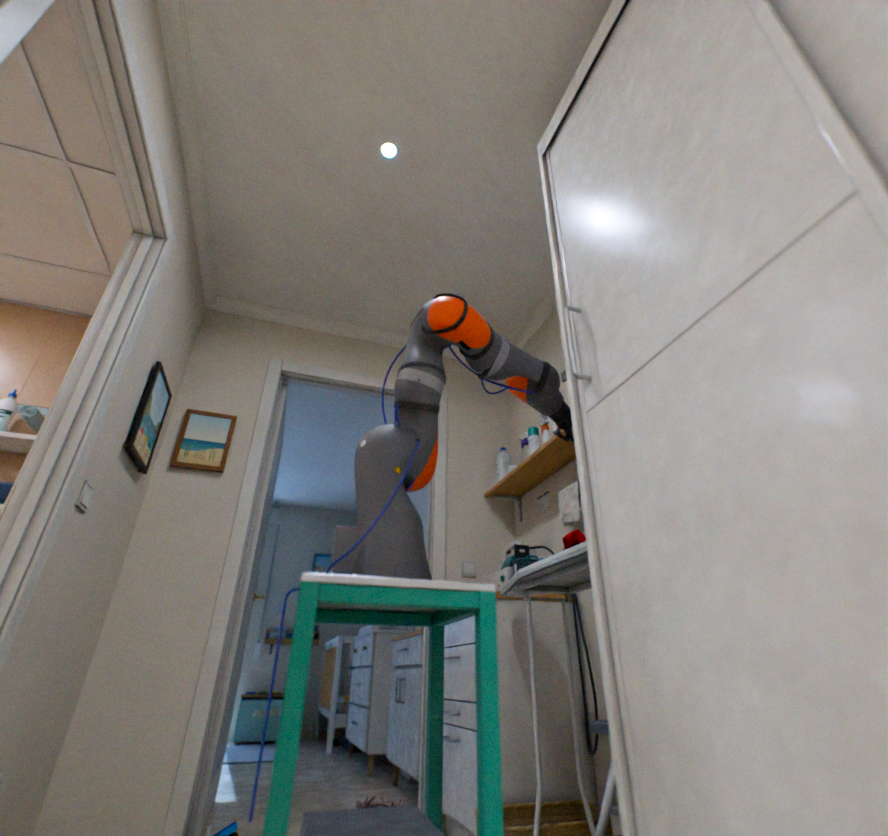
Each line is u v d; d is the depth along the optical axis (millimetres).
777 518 688
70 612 1650
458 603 995
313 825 966
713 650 753
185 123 1884
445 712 1989
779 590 669
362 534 1168
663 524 898
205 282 2625
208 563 2210
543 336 2867
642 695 878
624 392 1076
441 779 1189
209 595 2154
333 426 4230
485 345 1428
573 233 1433
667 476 909
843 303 649
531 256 2520
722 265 862
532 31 1636
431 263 2566
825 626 607
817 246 697
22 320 2418
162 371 2089
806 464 661
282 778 785
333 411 3992
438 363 1363
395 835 907
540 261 2550
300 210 2271
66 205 1932
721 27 967
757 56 865
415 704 2624
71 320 2498
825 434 644
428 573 1165
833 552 611
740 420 774
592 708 1898
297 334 2910
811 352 680
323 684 5114
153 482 2284
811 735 603
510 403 3177
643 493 964
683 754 775
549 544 2416
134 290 1781
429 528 2674
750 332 783
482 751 885
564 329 1354
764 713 662
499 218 2311
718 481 796
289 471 5155
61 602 1569
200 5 1577
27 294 2387
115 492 1870
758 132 833
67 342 2442
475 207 2257
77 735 1815
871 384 601
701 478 831
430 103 1843
